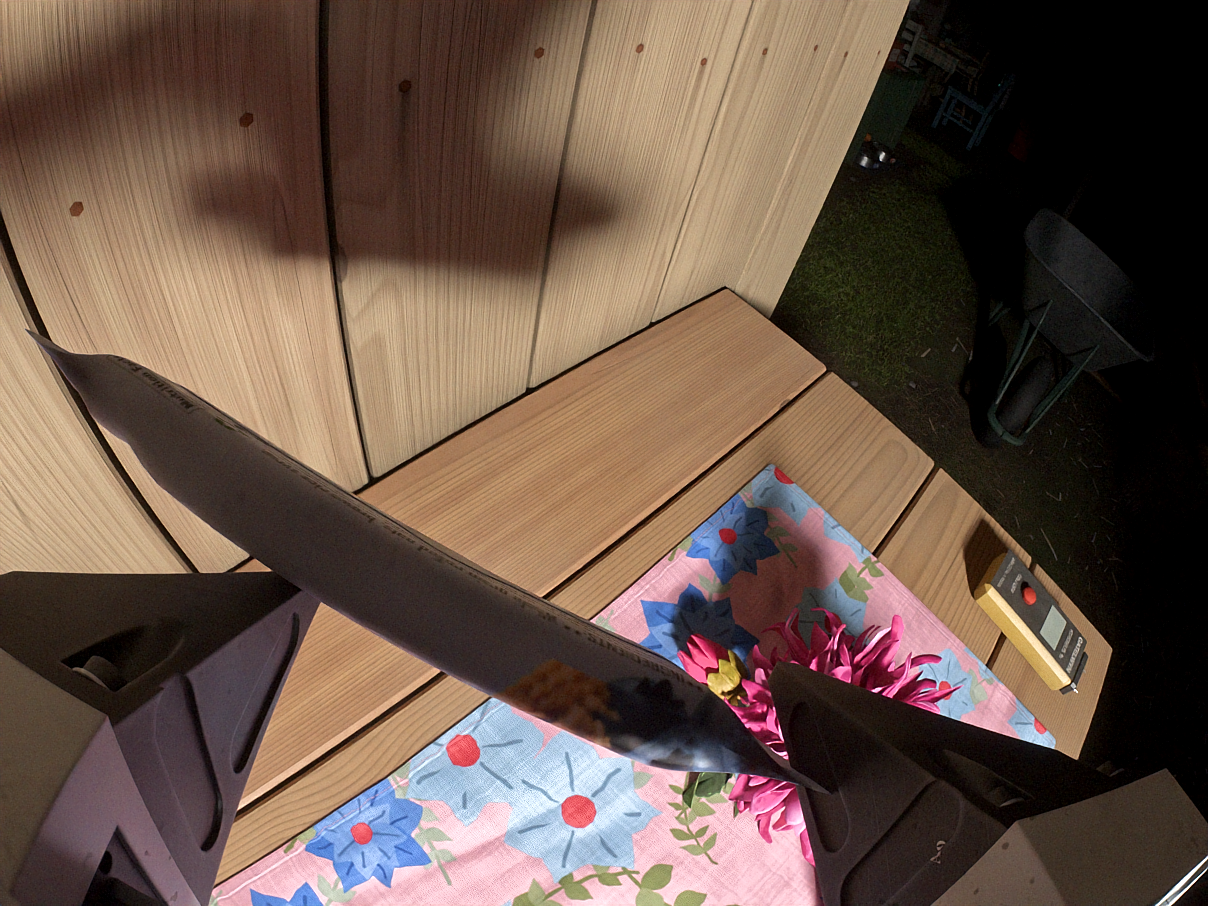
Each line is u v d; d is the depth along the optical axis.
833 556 0.418
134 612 0.053
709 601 0.380
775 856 0.284
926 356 2.064
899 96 3.131
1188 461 1.503
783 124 0.446
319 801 0.259
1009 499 1.713
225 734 0.056
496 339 0.389
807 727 0.092
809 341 1.948
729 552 0.405
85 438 0.193
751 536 0.416
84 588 0.051
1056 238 1.940
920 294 2.334
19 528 0.178
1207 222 2.133
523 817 0.280
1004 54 6.010
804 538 0.423
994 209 3.383
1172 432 1.607
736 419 0.481
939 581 0.423
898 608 0.401
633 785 0.301
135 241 0.165
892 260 2.455
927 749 0.069
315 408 0.306
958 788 0.055
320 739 0.281
